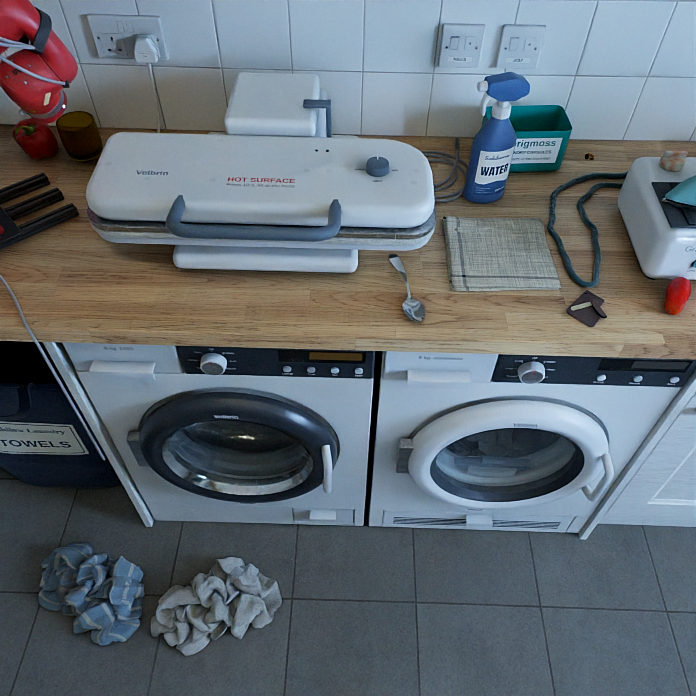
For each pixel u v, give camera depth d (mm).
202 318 1130
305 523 1830
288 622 1684
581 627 1686
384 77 1383
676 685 1605
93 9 1292
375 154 1162
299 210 1072
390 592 1735
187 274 1198
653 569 1785
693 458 1487
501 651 1647
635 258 1238
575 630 1682
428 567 1779
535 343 1108
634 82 1380
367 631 1673
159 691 1582
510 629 1680
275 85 1258
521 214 1318
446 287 1184
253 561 1784
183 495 1706
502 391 1305
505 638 1667
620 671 1623
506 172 1294
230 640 1656
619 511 1690
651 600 1733
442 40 1310
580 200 1330
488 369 1240
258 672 1610
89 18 1296
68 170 1392
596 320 1130
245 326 1119
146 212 1080
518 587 1748
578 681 1607
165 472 1512
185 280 1188
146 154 1153
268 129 1193
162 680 1597
